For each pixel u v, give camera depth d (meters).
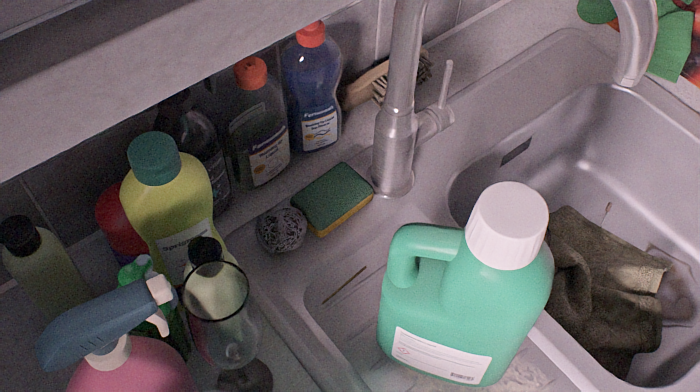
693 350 0.892
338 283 0.780
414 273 0.631
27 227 0.608
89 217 0.776
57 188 0.714
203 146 0.709
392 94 0.712
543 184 1.061
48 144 0.183
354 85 0.892
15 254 0.615
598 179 1.064
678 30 1.001
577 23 1.021
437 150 0.881
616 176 1.045
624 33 0.575
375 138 0.777
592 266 0.947
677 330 0.931
